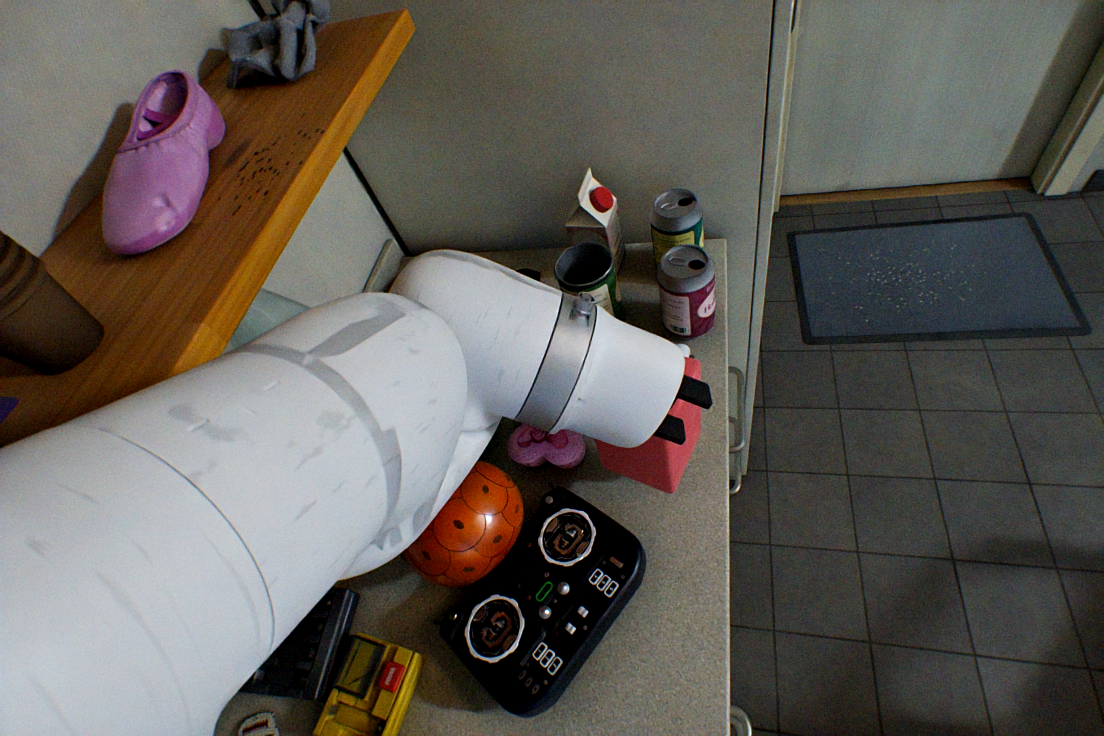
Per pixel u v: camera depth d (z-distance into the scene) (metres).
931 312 1.648
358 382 0.174
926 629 1.213
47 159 0.448
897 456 1.439
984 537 1.288
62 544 0.100
